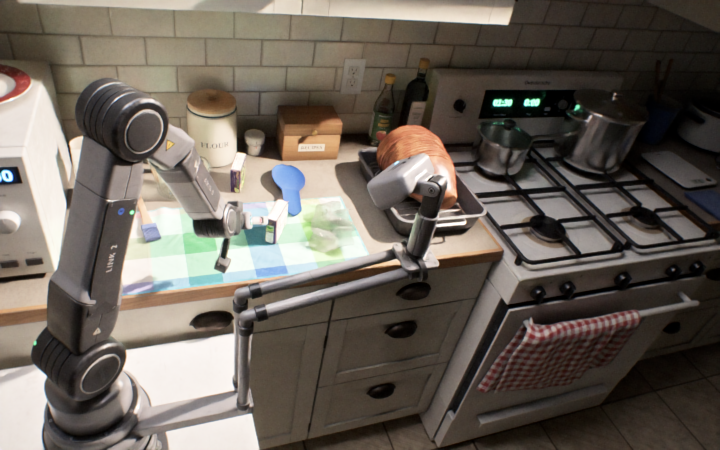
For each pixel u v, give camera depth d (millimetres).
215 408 871
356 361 1532
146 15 1297
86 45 1298
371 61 1575
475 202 1416
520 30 1671
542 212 1486
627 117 1599
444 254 1314
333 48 1510
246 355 769
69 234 649
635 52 1885
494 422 1758
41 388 1058
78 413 737
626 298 1541
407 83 1665
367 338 1473
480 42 1651
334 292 753
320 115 1534
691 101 2027
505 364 1537
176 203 1317
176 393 1093
